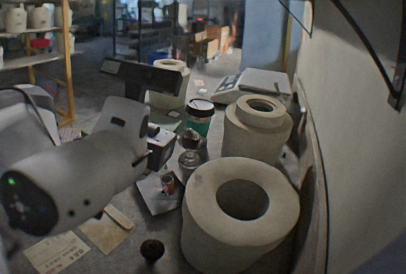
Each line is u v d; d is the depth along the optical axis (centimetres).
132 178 22.3
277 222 17.1
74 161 16.9
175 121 64.8
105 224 31.2
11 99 18.0
